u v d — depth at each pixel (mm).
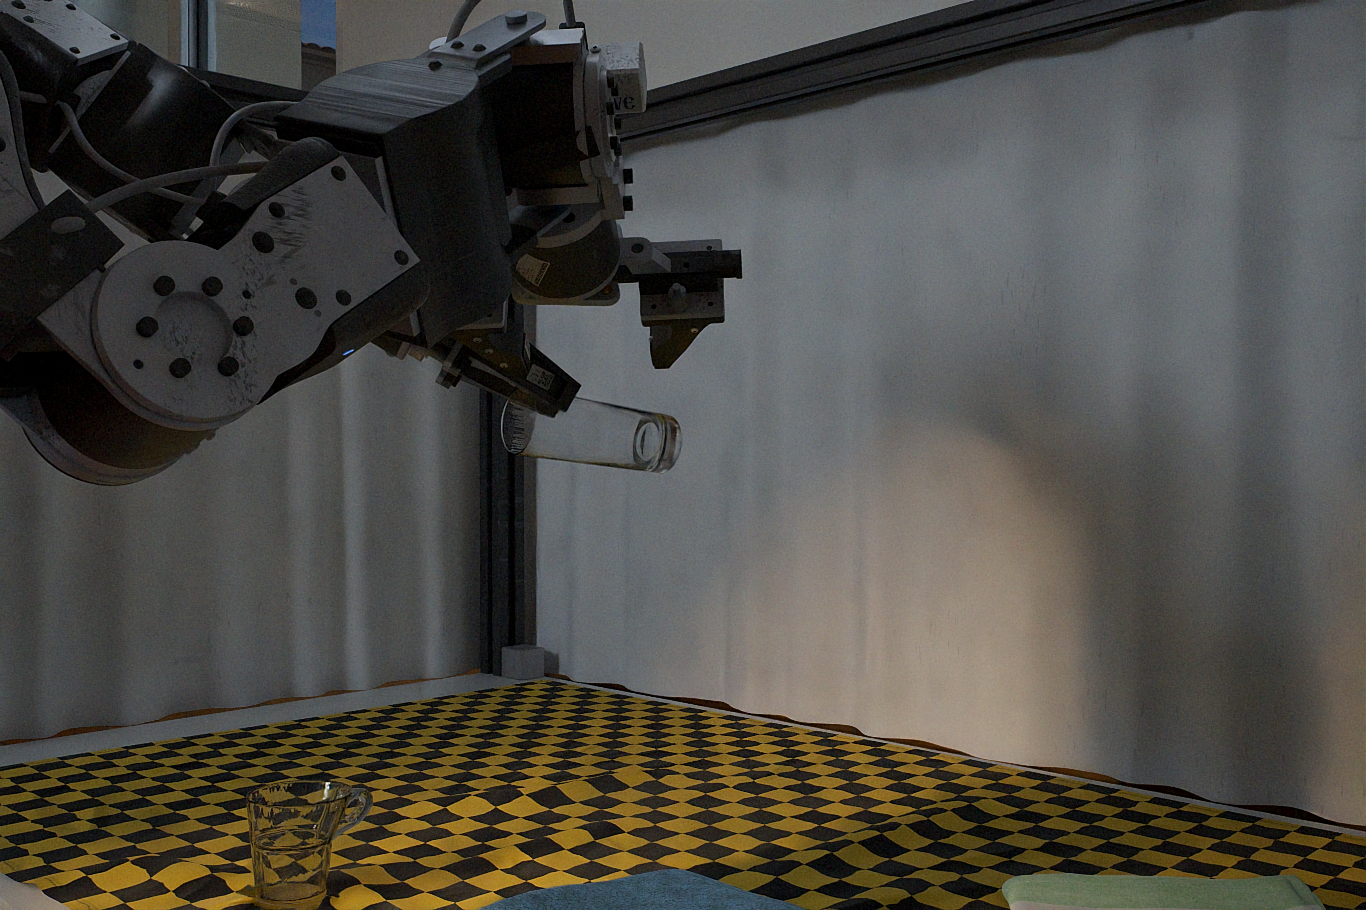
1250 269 1015
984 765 1141
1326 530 980
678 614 1460
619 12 1649
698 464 1446
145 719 1331
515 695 1467
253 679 1419
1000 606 1159
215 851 902
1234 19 1021
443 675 1587
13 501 1253
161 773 1119
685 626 1458
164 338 398
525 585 1660
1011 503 1152
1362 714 961
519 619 1613
